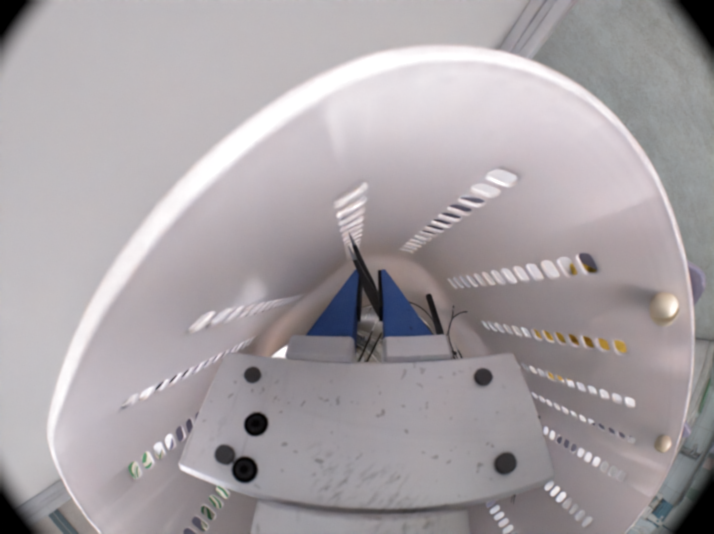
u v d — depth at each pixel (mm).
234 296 63
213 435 51
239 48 58
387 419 57
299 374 70
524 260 91
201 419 55
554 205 58
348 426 56
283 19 58
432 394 61
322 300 219
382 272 139
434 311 196
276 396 64
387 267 219
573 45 379
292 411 60
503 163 55
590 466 86
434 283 206
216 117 79
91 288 77
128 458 53
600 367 75
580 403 102
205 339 76
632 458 51
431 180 69
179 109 62
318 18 66
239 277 54
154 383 67
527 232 78
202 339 72
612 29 202
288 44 71
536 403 165
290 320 213
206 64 55
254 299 82
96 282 79
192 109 66
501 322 149
